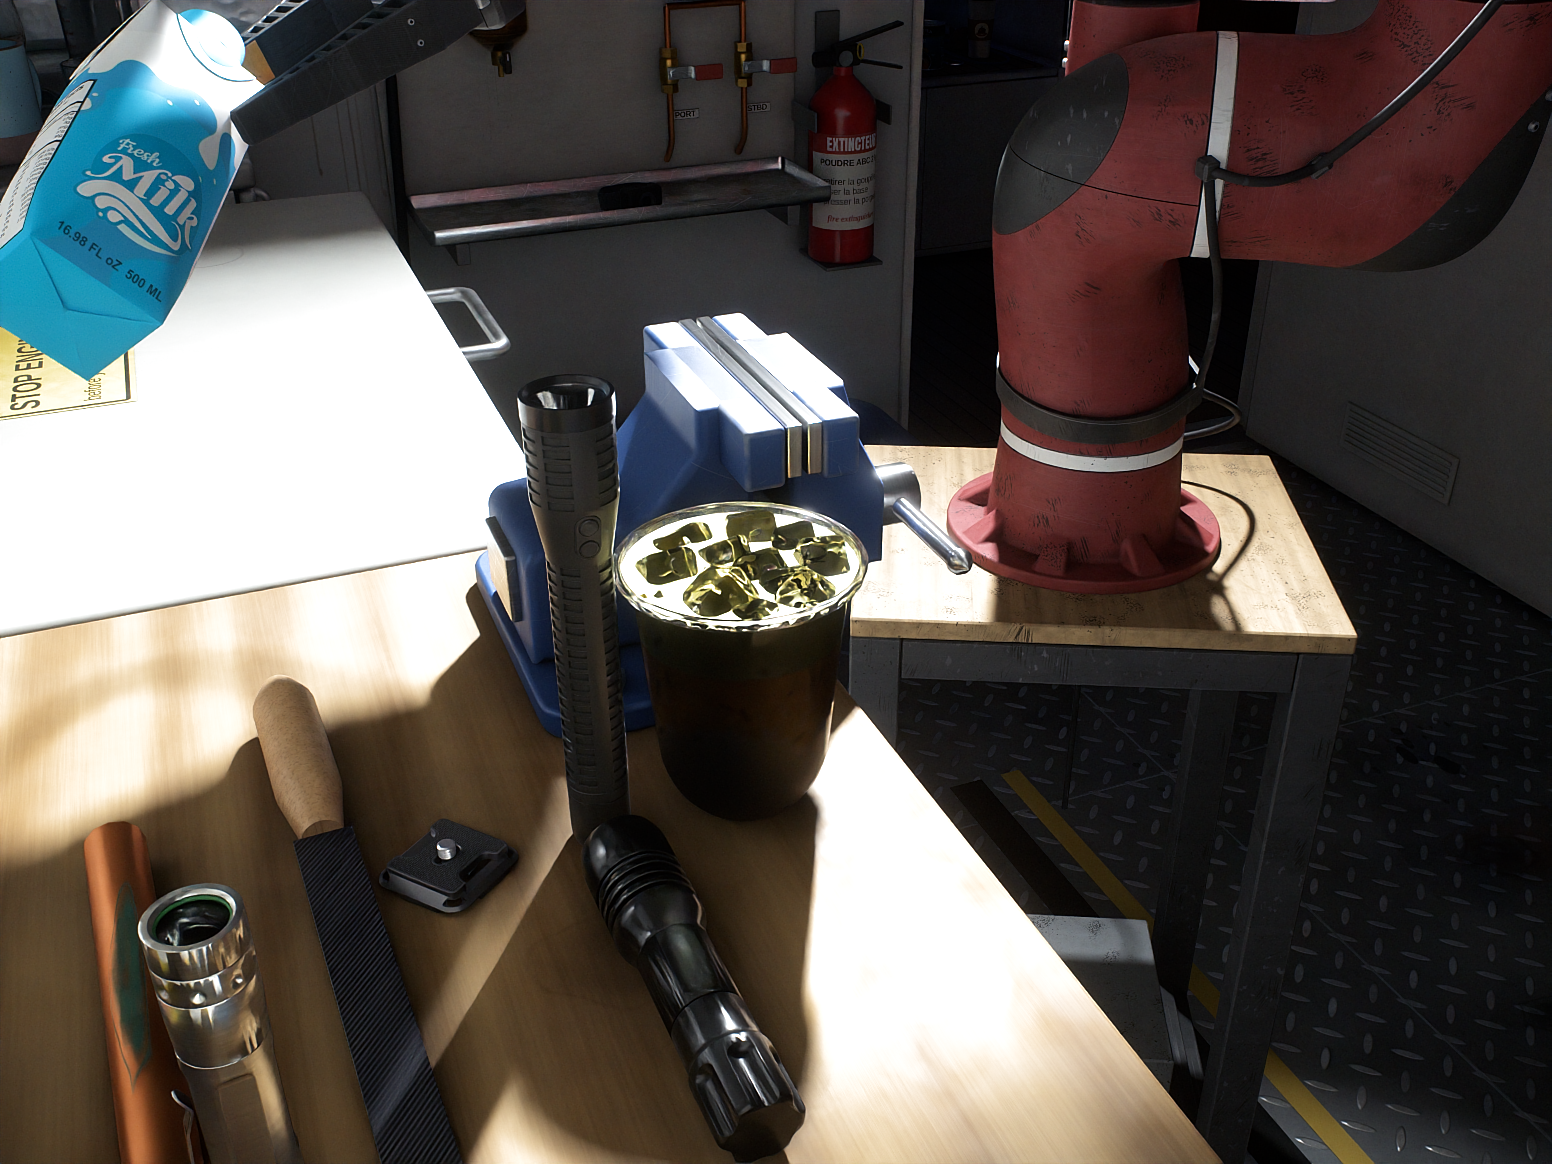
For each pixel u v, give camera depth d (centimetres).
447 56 216.1
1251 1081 124.7
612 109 228.4
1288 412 295.0
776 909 54.8
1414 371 261.8
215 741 64.3
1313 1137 155.8
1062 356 103.6
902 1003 50.7
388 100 213.8
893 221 256.4
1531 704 224.7
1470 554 257.8
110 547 81.3
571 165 230.0
